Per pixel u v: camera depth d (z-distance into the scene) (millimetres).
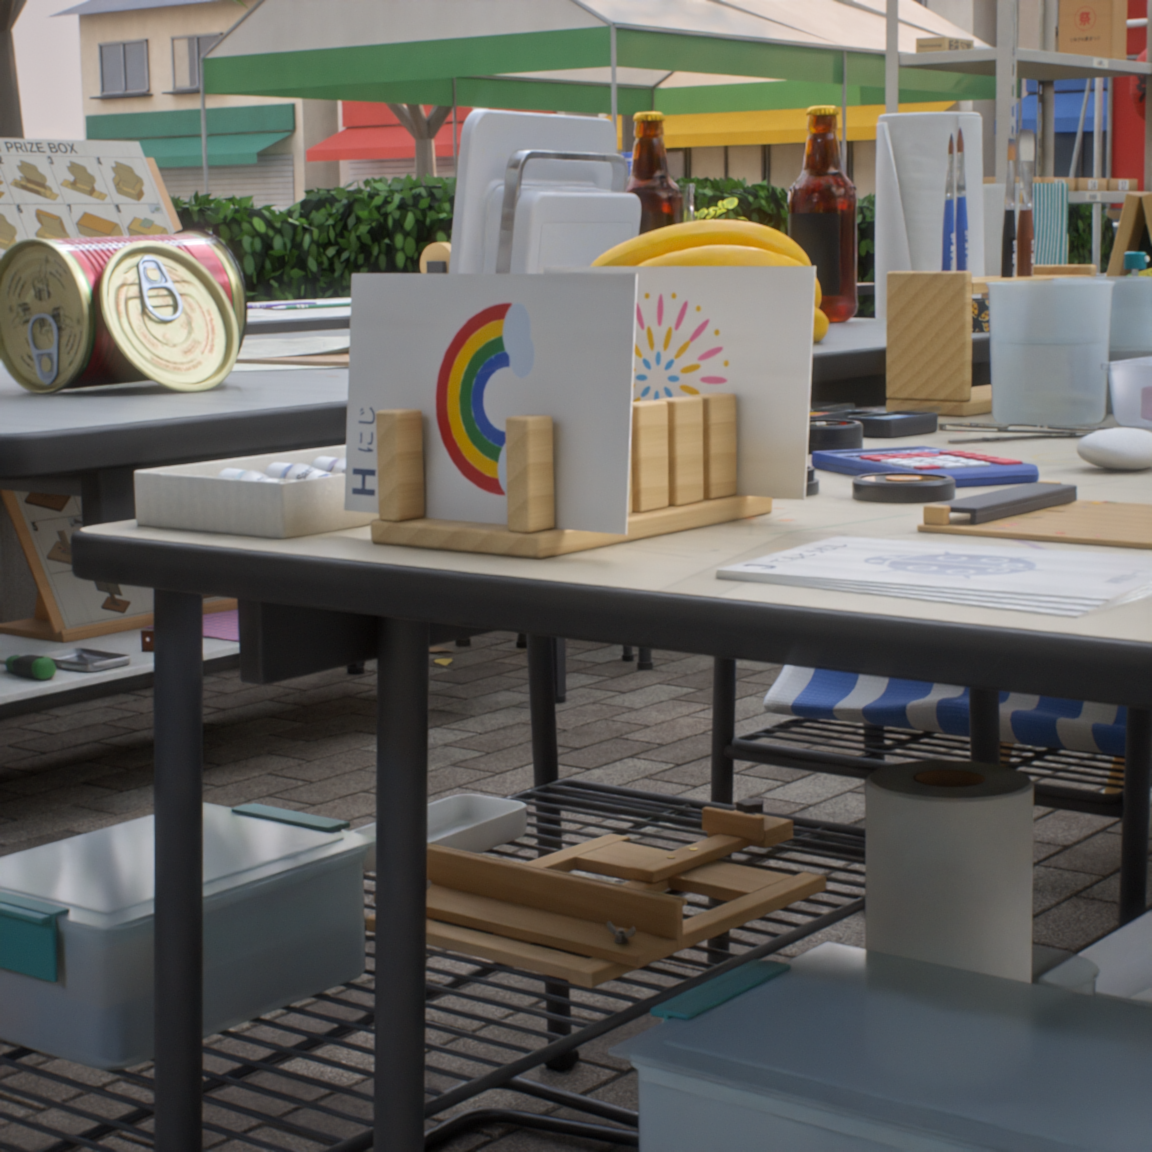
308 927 1589
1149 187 6408
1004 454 1265
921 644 744
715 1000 1197
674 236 1693
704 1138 1116
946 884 1284
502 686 4183
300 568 911
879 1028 1154
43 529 3539
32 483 1235
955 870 1283
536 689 2207
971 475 1111
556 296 900
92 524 1105
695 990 1216
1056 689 717
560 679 4024
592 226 1913
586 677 4252
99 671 3240
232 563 934
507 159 1867
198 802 1193
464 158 1822
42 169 3664
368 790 3421
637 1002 1586
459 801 2053
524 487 890
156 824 1193
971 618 745
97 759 3649
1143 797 2184
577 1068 2280
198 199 4388
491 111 1834
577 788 2218
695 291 1017
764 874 1846
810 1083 1088
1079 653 711
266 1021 1557
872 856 1317
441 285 936
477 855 1782
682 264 1660
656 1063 1129
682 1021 1175
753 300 999
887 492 1052
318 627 1075
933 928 1290
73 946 1462
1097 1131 1020
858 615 760
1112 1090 1067
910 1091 1070
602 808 2187
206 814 1700
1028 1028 1151
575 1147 2085
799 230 2021
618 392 884
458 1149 2084
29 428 1050
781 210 5914
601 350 888
